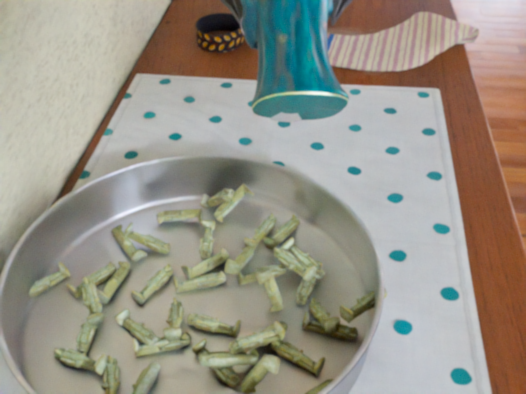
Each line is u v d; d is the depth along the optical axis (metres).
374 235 0.503
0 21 0.430
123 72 0.701
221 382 0.396
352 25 0.812
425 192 0.545
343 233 0.474
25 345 0.418
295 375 0.400
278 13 0.426
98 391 0.391
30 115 0.486
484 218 0.520
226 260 0.480
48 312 0.440
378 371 0.404
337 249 0.488
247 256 0.465
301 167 0.574
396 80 0.700
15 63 0.456
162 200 0.531
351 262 0.475
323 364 0.399
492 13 2.824
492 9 2.859
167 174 0.514
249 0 0.439
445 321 0.435
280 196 0.515
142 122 0.633
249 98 0.669
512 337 0.426
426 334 0.427
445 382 0.398
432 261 0.481
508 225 0.513
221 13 0.784
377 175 0.564
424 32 0.786
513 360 0.411
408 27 0.802
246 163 0.506
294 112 0.447
